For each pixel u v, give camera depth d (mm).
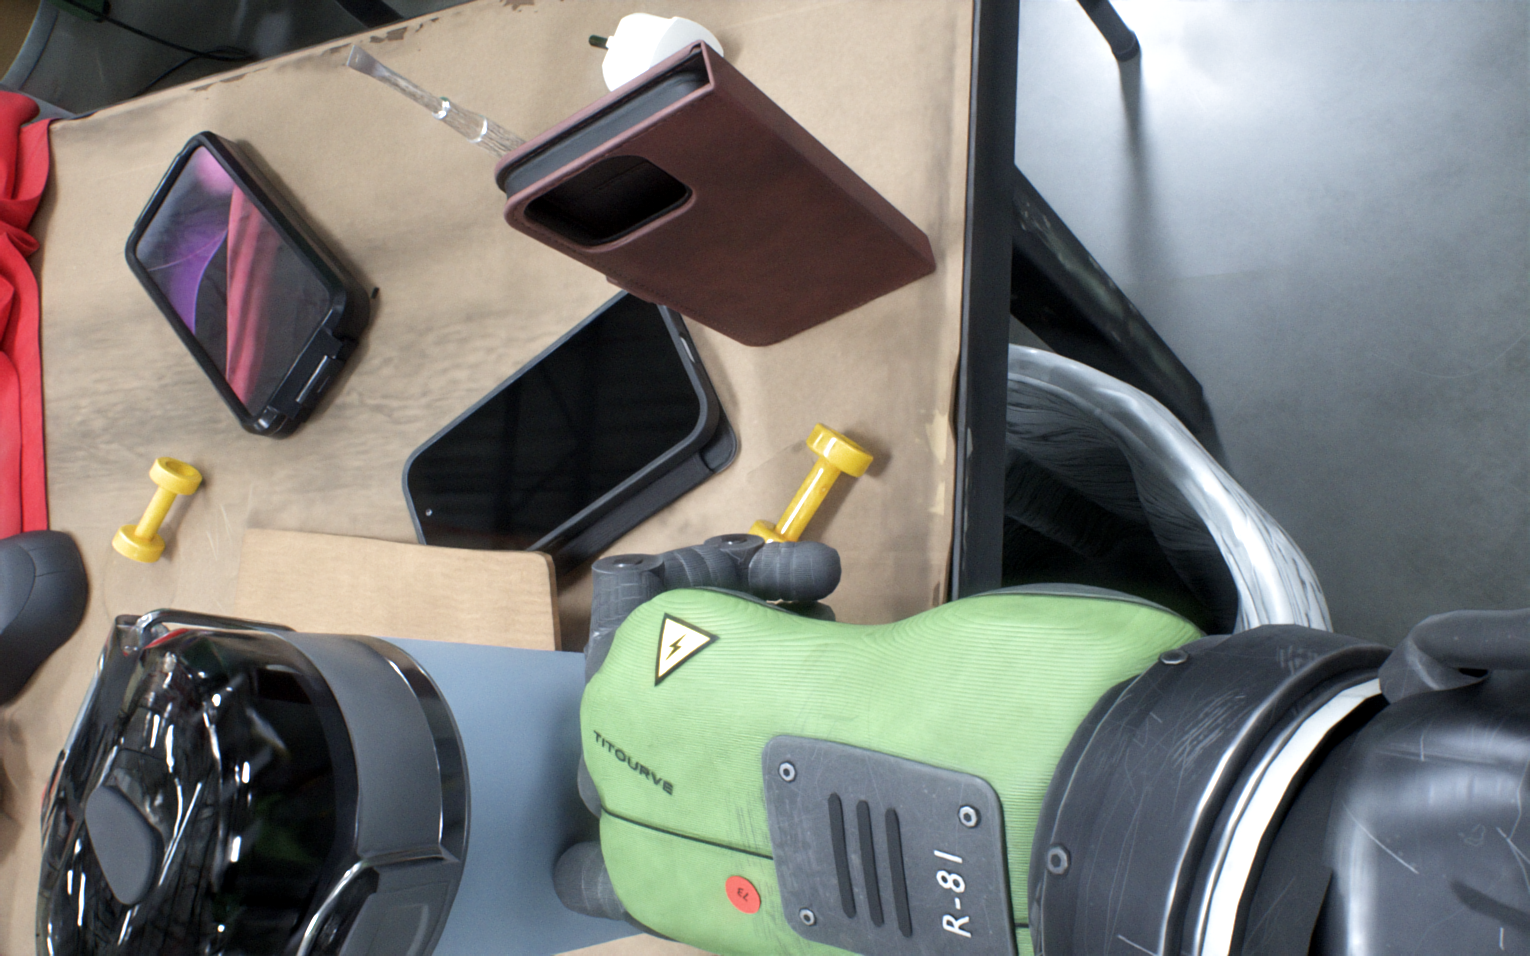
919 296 452
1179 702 145
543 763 281
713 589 211
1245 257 1103
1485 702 124
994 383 463
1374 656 150
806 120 490
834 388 463
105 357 707
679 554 267
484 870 262
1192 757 138
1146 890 135
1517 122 1011
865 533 446
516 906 275
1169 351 971
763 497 471
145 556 633
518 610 493
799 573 270
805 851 185
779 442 471
